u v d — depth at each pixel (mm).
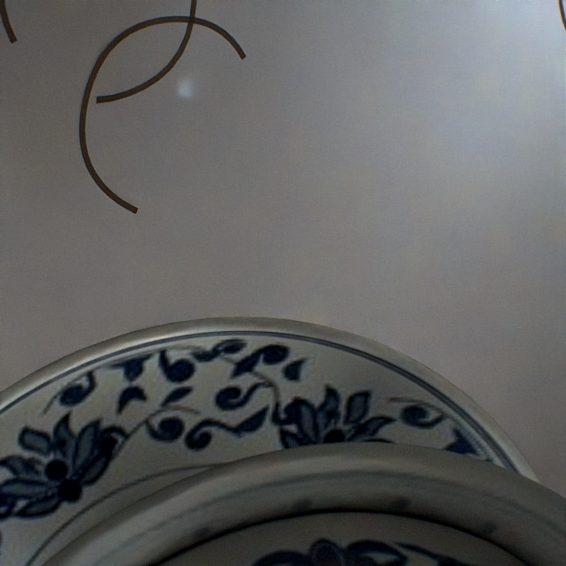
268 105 338
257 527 138
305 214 352
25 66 299
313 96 345
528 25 380
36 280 313
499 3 372
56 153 308
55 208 311
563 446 433
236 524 138
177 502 131
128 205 322
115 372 179
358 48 349
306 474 136
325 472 136
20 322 314
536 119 391
